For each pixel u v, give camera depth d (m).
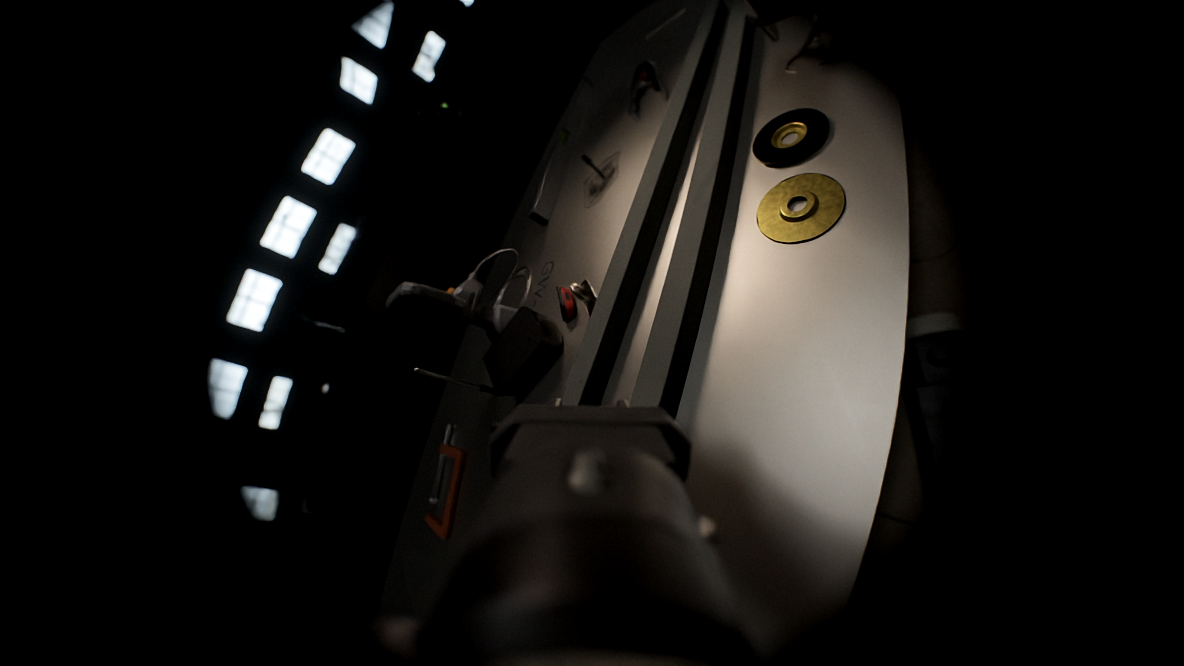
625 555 0.062
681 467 0.176
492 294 0.869
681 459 0.176
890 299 0.237
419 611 0.586
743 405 0.302
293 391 17.787
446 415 0.812
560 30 6.371
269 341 16.706
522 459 0.114
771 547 0.236
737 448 0.290
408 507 0.805
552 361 0.554
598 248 0.579
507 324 0.569
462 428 0.716
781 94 0.396
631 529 0.070
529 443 0.148
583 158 0.751
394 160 20.758
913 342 0.606
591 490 0.084
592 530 0.068
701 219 0.374
